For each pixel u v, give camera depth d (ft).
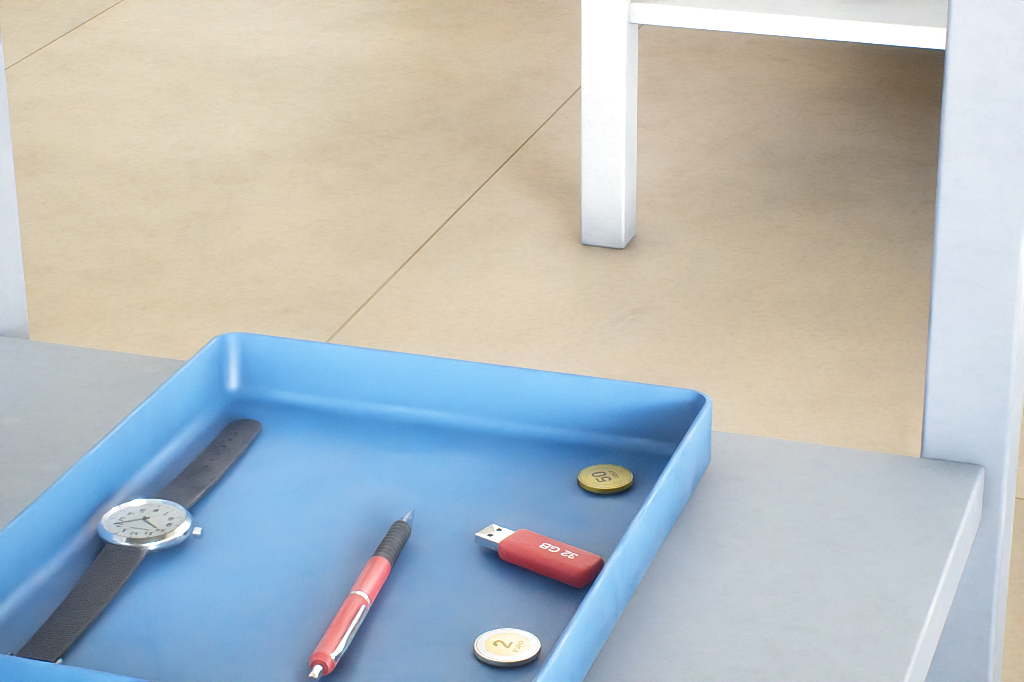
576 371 6.425
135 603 3.334
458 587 3.366
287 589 3.365
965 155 3.544
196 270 7.076
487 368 3.774
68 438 3.817
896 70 8.713
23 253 7.206
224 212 7.496
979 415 3.688
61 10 9.477
